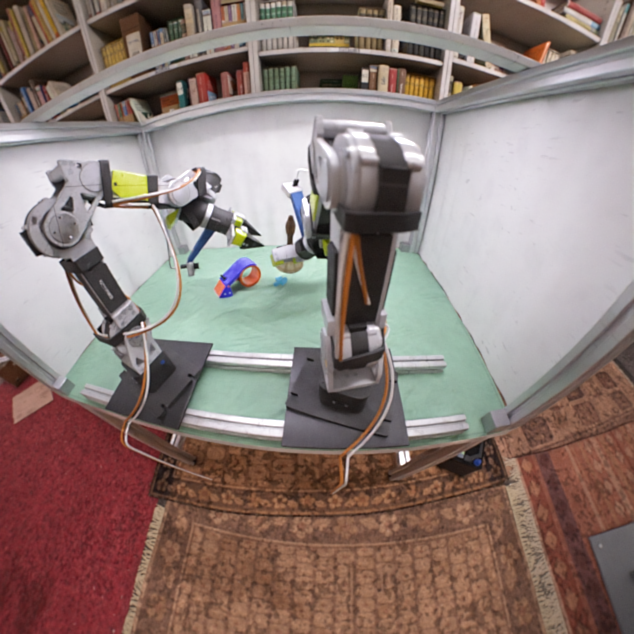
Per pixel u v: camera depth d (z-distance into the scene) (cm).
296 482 90.1
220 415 33.6
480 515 69.2
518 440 94.3
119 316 25.6
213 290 66.8
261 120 57.6
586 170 16.6
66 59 39.8
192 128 57.1
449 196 58.4
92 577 39.9
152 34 40.5
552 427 95.0
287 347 49.5
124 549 52.9
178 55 20.0
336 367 24.9
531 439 92.8
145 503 71.6
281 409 38.1
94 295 22.4
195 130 57.7
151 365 32.6
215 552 61.4
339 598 50.2
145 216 68.7
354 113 55.8
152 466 86.9
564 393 21.5
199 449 98.8
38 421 87.5
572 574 37.3
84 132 31.9
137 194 23.6
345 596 50.7
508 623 32.5
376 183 12.5
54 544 43.4
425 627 38.4
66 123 26.6
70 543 46.5
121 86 50.1
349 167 12.4
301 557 63.5
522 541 54.9
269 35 19.6
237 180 72.3
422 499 80.4
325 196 15.3
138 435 58.7
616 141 11.6
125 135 48.2
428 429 31.6
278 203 79.3
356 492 86.2
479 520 67.5
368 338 25.5
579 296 21.1
